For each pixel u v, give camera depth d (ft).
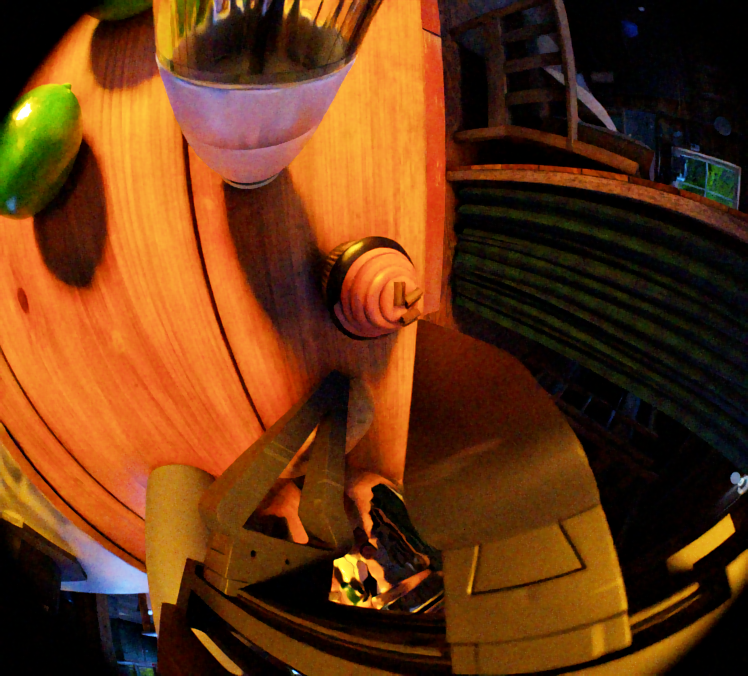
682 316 1.315
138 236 0.284
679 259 1.207
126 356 0.336
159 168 0.258
